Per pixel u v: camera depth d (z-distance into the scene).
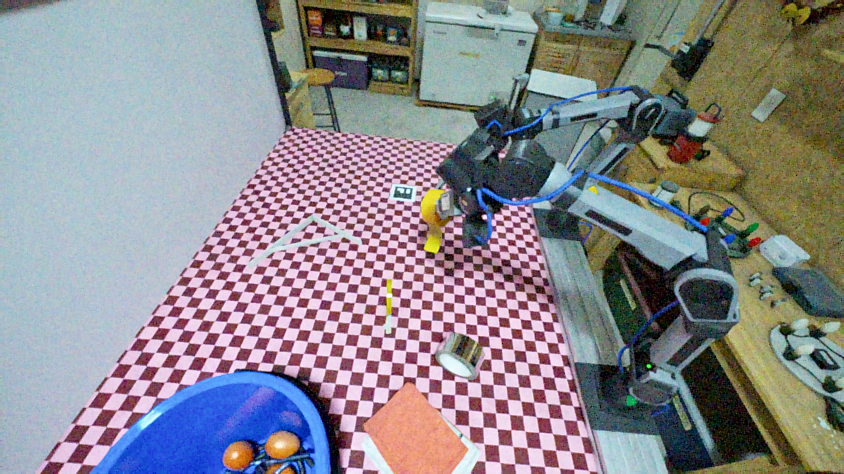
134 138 0.690
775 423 0.925
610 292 2.003
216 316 0.793
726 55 1.806
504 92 3.592
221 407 0.484
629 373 0.626
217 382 0.446
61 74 0.543
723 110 1.789
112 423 0.624
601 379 0.710
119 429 0.618
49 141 0.535
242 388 0.463
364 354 0.757
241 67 1.048
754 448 1.245
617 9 3.352
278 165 1.238
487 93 3.616
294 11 3.329
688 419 1.336
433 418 0.625
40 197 0.531
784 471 0.931
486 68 3.427
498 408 0.699
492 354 0.783
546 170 0.418
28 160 0.510
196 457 0.506
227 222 1.012
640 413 0.667
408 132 3.324
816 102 1.362
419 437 0.601
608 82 3.554
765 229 1.466
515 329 0.835
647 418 0.662
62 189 0.562
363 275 0.914
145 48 0.695
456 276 0.938
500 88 3.567
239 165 1.093
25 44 0.491
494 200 0.494
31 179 0.516
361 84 3.883
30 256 0.525
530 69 3.548
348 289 0.878
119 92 0.647
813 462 0.820
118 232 0.676
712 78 1.881
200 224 0.927
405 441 0.595
